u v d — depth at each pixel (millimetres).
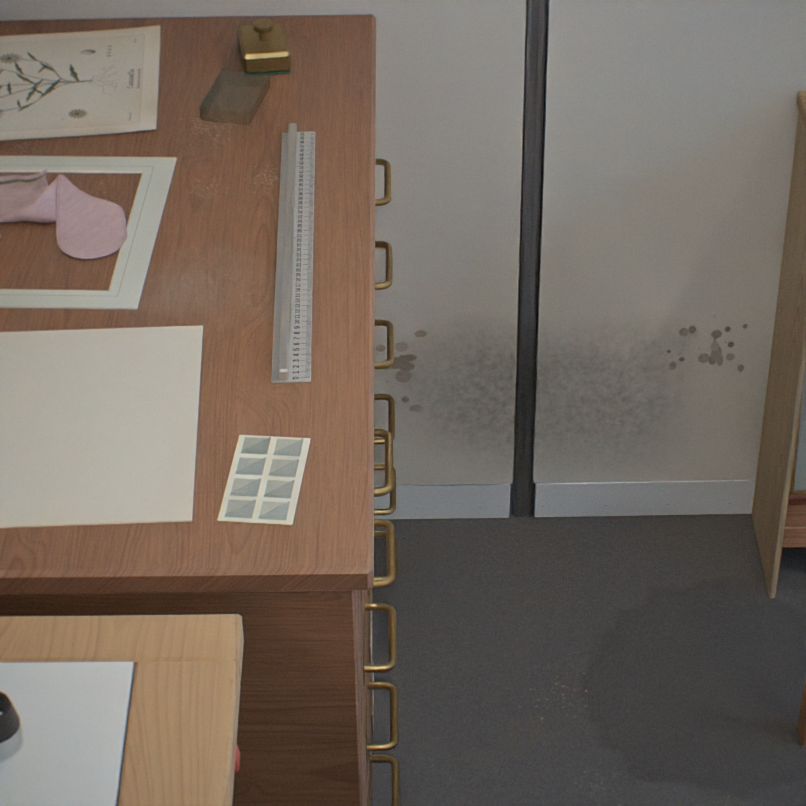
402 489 3279
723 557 3250
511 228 2992
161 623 1845
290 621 1929
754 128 2904
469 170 2931
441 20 2786
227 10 2766
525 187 2952
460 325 3093
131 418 2049
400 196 2953
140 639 1828
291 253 2268
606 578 3209
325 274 2262
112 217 2344
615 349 3129
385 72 2831
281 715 2004
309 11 2771
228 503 1947
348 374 2115
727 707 2986
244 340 2161
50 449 2008
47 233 2325
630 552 3258
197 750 1722
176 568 1875
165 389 2088
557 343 3119
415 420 3199
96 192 2397
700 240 3015
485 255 3019
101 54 2671
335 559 1887
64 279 2250
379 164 2647
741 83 2860
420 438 3220
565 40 2811
